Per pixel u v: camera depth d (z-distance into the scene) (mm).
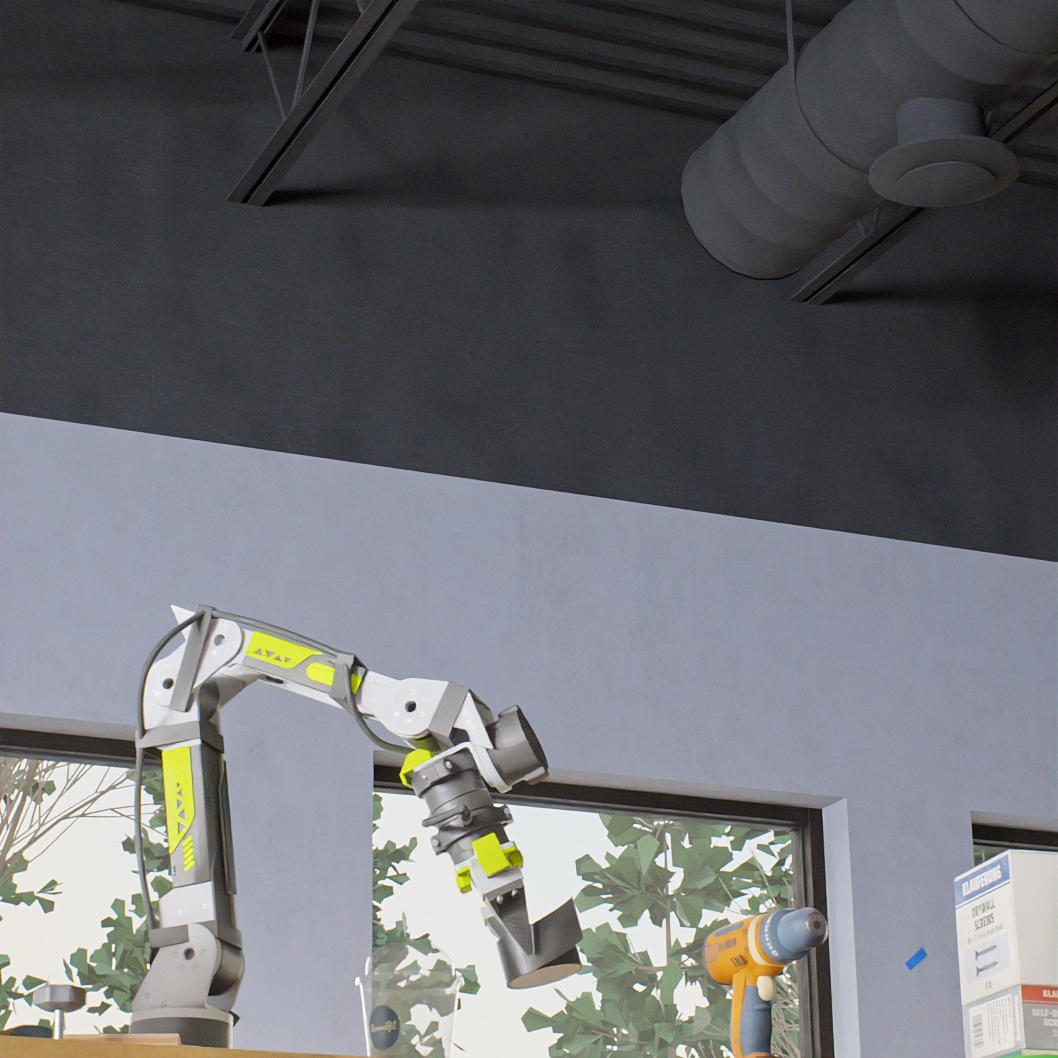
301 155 7835
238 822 7128
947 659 8163
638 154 8301
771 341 8276
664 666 7775
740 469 8087
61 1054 2153
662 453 7997
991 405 8528
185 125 7718
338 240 7795
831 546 8127
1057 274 8800
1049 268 8795
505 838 2573
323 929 7127
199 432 7435
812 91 6606
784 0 7731
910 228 7911
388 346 7750
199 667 2679
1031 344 8668
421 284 7857
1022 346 8651
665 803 7795
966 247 8688
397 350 7758
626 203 8227
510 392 7860
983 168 6300
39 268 7402
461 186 8015
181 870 2617
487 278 7951
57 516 7198
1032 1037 2626
